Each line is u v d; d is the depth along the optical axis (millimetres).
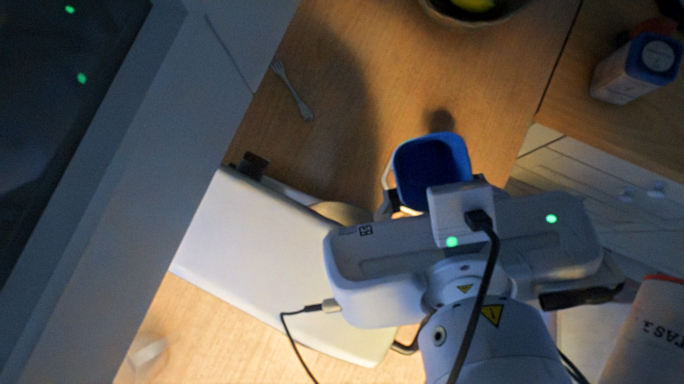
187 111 116
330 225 395
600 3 761
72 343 111
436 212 237
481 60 749
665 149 732
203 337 697
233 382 690
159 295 705
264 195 399
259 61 151
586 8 760
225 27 116
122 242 113
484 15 750
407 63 748
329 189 724
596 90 723
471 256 265
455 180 381
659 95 743
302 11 758
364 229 319
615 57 687
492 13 750
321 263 387
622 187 936
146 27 96
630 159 754
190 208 149
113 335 133
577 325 730
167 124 109
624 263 1602
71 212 93
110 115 95
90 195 94
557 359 215
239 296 386
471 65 748
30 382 100
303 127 735
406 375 691
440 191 234
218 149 150
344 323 384
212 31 111
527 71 747
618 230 1247
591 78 746
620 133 735
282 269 388
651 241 1234
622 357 251
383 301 276
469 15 749
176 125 113
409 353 437
